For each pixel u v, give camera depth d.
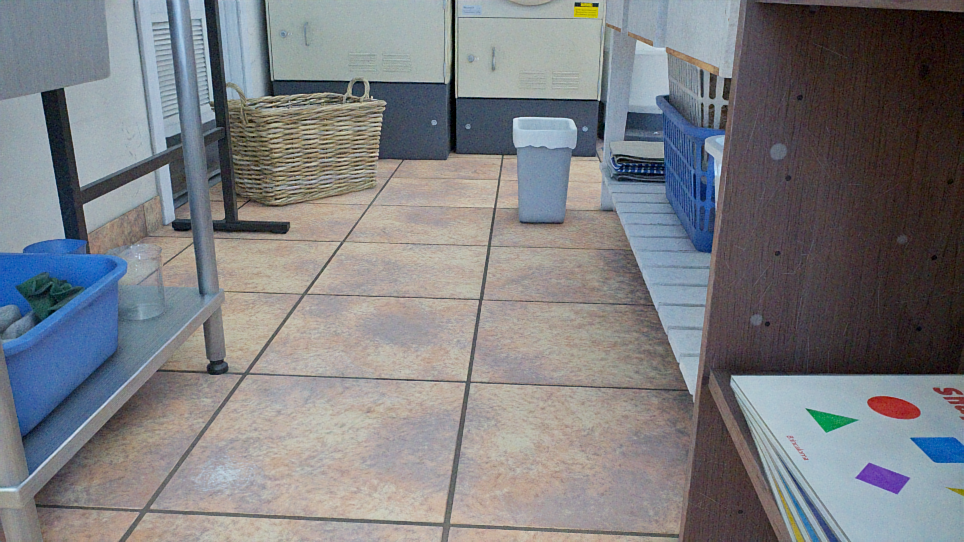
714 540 0.765
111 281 1.191
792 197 0.650
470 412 1.454
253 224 2.495
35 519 0.973
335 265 2.220
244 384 1.548
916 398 0.581
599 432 1.392
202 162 1.451
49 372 1.070
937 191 0.641
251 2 3.354
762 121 0.631
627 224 1.929
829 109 0.625
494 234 2.517
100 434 1.370
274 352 1.685
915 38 0.604
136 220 2.390
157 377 1.572
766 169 0.644
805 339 0.690
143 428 1.390
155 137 2.481
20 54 0.963
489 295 2.013
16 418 0.931
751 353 0.698
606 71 4.012
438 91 3.498
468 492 1.222
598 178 3.290
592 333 1.796
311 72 3.492
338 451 1.327
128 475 1.256
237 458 1.304
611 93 2.646
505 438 1.370
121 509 1.177
